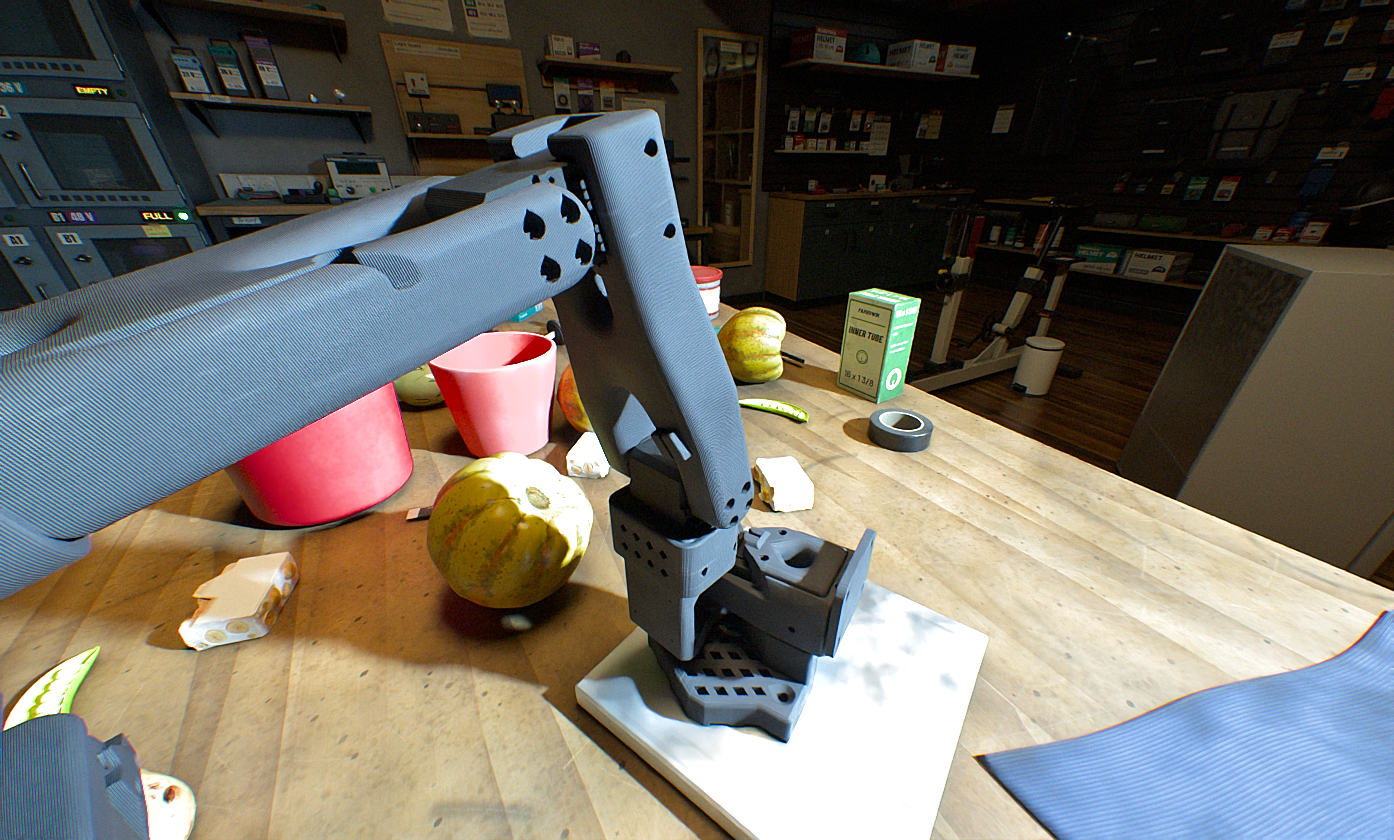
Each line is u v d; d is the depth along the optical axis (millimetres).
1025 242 4557
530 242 109
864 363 581
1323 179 3049
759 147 3781
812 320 3873
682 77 3316
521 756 240
